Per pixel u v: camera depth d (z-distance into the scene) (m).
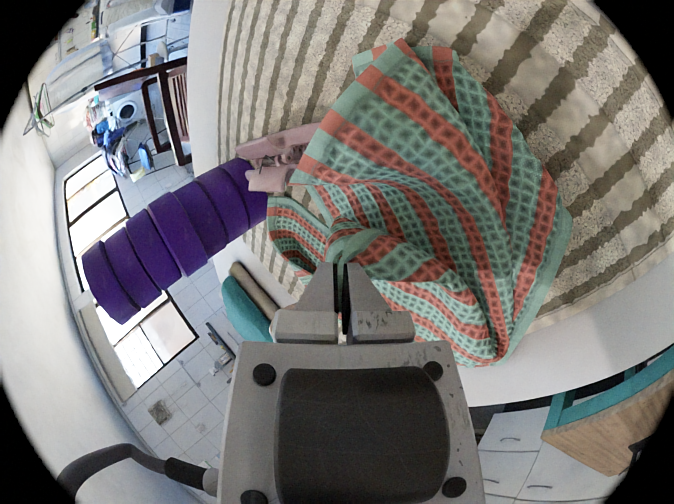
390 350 0.066
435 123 0.085
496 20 0.052
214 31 0.159
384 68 0.081
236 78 0.182
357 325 0.079
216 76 0.204
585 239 0.081
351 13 0.091
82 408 0.777
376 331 0.078
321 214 0.219
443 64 0.080
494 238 0.112
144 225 0.176
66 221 1.866
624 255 0.062
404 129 0.089
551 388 0.140
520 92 0.070
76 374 0.976
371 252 0.121
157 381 1.639
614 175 0.053
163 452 1.294
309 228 0.240
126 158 2.269
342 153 0.107
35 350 0.547
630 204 0.051
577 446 0.165
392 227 0.164
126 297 0.159
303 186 0.213
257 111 0.193
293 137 0.126
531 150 0.083
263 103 0.182
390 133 0.092
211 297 2.224
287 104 0.167
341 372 0.050
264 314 0.470
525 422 0.899
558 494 0.298
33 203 1.053
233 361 2.007
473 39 0.067
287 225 0.255
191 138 0.338
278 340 0.076
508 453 0.807
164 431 1.418
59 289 1.345
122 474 0.639
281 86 0.158
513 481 0.598
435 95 0.083
